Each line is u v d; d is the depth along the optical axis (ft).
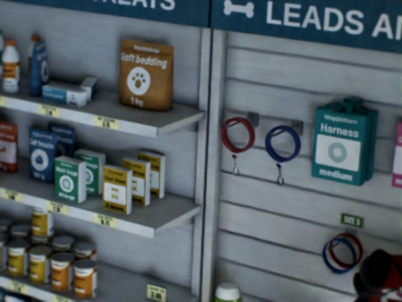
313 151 8.566
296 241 9.320
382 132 8.574
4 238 10.393
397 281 7.798
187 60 9.509
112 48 9.973
